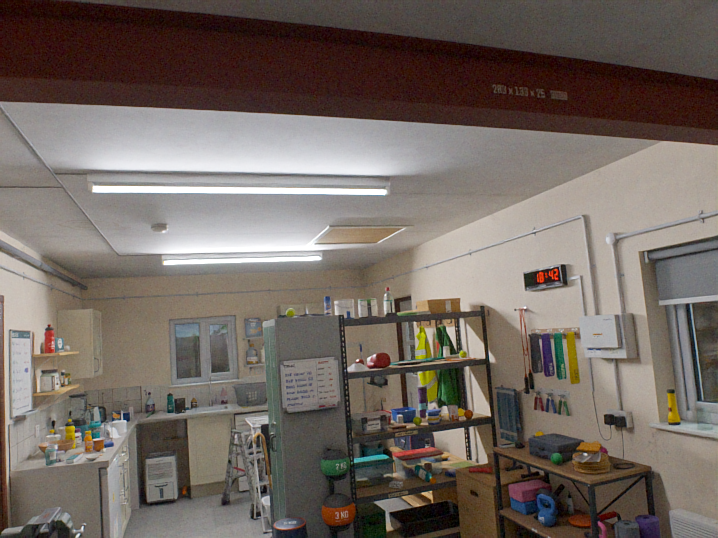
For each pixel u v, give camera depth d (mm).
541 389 3513
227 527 4572
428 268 5129
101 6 1206
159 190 2475
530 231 3545
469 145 2417
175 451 5582
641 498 2723
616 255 2838
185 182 2507
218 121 1941
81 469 3427
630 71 1744
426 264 5154
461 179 2985
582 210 3093
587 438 3108
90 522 3401
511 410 3736
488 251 4093
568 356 3141
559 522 2961
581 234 3109
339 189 2764
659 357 2663
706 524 2252
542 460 2914
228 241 4336
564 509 3156
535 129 1706
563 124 1676
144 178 2447
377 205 3468
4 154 2070
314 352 3558
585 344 2956
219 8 1269
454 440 4729
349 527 3261
